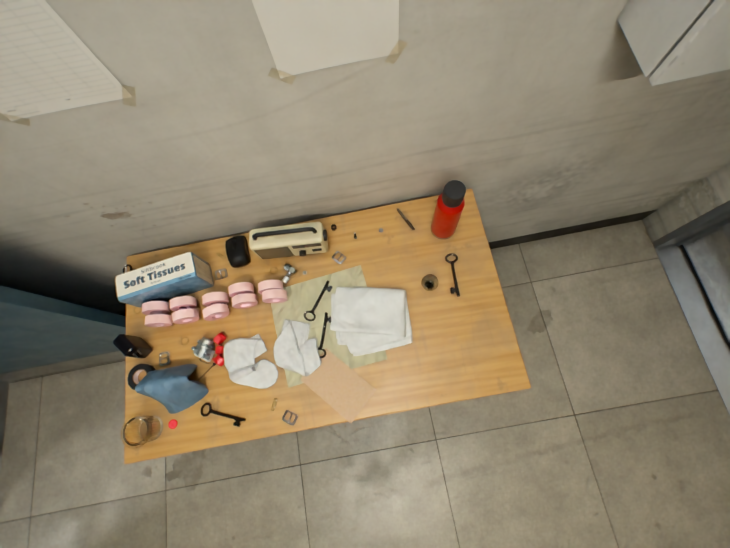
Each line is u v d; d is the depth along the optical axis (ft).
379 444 5.341
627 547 4.794
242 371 3.336
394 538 5.008
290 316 3.535
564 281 5.791
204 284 3.566
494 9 1.993
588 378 5.378
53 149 2.378
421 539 4.981
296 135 2.642
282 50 1.989
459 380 3.262
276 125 2.514
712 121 3.496
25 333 3.761
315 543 5.061
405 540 4.992
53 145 2.347
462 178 3.656
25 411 5.864
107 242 3.617
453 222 3.263
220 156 2.713
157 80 2.036
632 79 2.729
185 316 3.391
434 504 5.082
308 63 2.093
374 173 3.288
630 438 5.129
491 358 3.293
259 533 5.146
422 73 2.314
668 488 4.938
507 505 5.015
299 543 5.076
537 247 5.975
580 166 3.865
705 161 4.308
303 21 1.862
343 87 2.306
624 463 5.052
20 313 3.207
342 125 2.629
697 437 5.075
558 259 5.895
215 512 5.260
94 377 5.931
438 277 3.534
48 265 3.857
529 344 5.569
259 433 3.265
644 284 5.688
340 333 3.433
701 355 5.354
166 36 1.818
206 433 3.299
